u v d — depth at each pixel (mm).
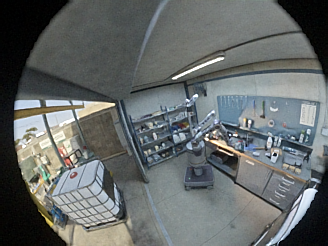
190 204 1620
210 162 2686
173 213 1490
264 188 1074
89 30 76
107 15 67
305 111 656
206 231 1006
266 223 655
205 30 430
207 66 1529
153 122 3272
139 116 3047
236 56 979
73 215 777
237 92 1867
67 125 3127
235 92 1913
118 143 4390
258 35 390
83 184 1027
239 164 1576
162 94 3234
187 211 1480
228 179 1934
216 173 2233
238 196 1435
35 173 1623
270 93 1212
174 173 2617
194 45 651
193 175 2056
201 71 1983
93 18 59
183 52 780
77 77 199
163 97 3266
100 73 259
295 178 556
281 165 842
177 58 925
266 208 901
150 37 440
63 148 2970
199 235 967
